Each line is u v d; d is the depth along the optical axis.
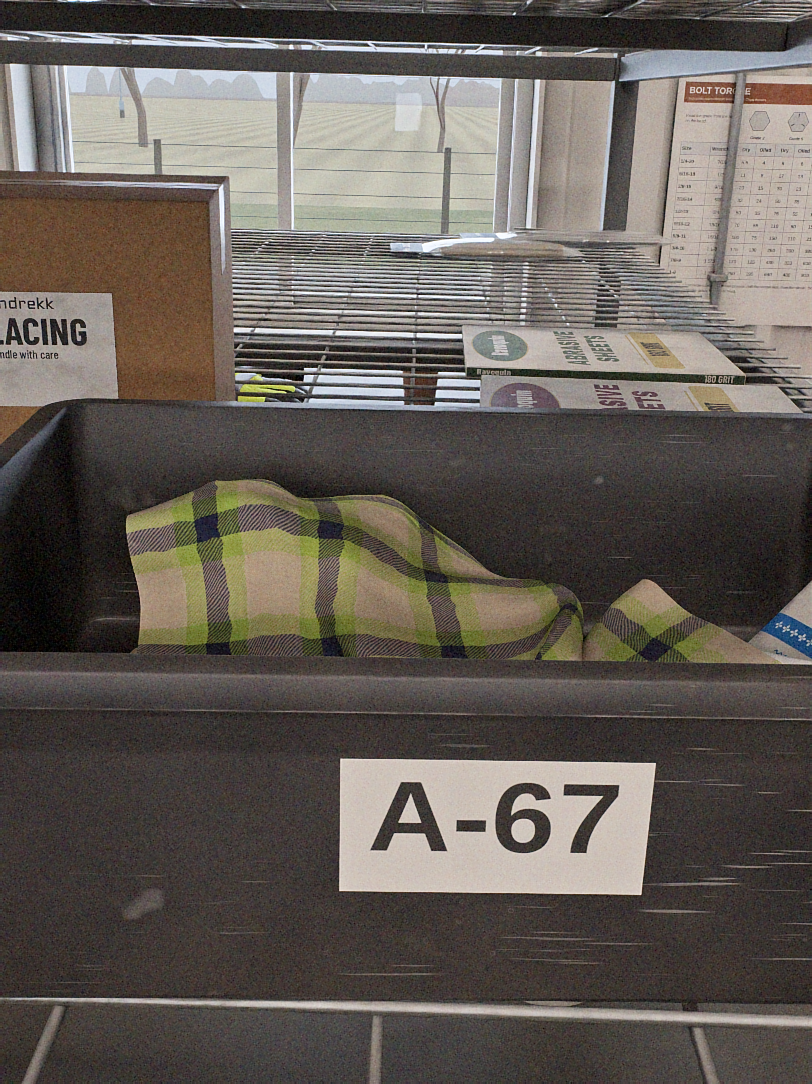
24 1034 0.754
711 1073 0.353
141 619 0.490
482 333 1.367
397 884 0.351
